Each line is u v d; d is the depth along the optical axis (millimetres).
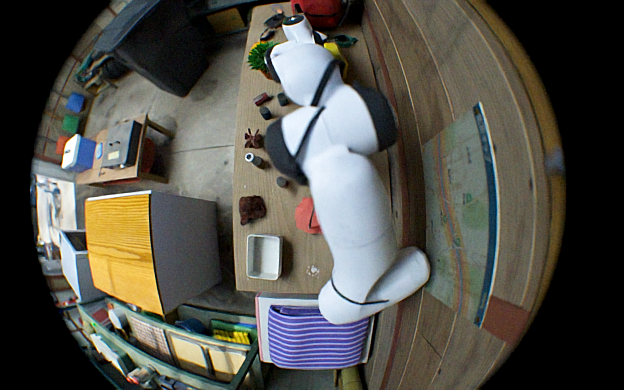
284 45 537
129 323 1101
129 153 1191
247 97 859
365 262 309
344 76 809
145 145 1766
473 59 212
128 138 1177
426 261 384
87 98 1897
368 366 854
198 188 1685
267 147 343
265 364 1360
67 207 1939
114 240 884
